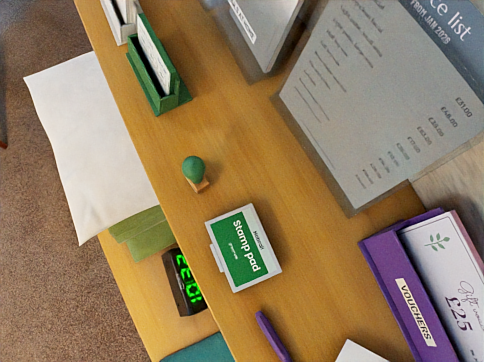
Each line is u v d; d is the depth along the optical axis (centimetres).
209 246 33.8
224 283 32.8
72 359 122.3
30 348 122.9
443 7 18.4
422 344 29.5
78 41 161.6
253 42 34.8
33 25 164.9
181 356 73.3
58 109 64.4
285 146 36.7
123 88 38.5
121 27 37.6
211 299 32.4
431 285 28.5
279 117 37.6
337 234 34.1
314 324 31.8
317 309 32.1
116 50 40.0
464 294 25.3
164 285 80.4
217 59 39.6
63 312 127.2
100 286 130.3
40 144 146.5
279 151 36.5
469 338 25.9
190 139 36.8
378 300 32.3
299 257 33.5
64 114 64.1
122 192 63.4
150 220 71.6
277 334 31.5
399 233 30.4
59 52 159.9
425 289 29.4
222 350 73.2
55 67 67.9
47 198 139.8
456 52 18.9
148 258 82.1
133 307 78.8
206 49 40.0
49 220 137.2
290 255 33.6
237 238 32.6
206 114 37.6
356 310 32.1
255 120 37.5
